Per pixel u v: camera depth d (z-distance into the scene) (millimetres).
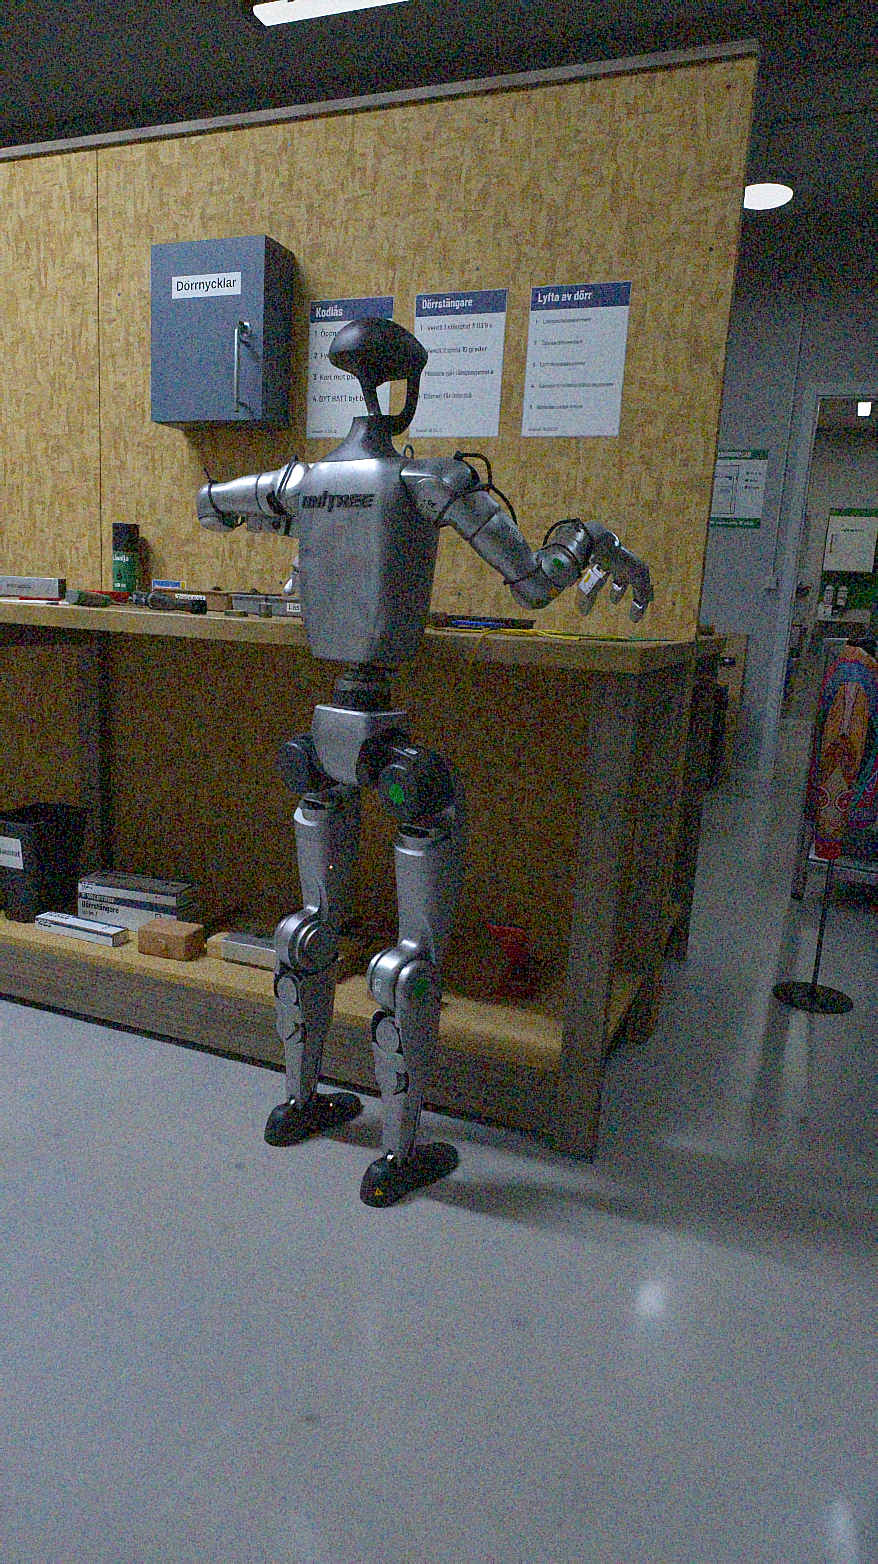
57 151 2393
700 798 2604
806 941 2912
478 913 2302
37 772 2741
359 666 1483
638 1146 1749
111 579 2542
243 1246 1425
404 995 1472
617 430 2008
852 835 3348
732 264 1881
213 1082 1889
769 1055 2142
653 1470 1092
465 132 2028
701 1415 1171
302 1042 1674
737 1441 1137
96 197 2379
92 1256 1386
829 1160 1739
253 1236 1448
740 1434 1147
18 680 2714
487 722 2217
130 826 2648
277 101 4156
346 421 2227
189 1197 1531
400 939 1544
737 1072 2054
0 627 2250
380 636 1410
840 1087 2014
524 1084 1738
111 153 2344
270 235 2226
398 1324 1289
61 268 2448
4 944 2162
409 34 3685
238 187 2236
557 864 2209
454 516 1346
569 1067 1678
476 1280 1381
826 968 2696
